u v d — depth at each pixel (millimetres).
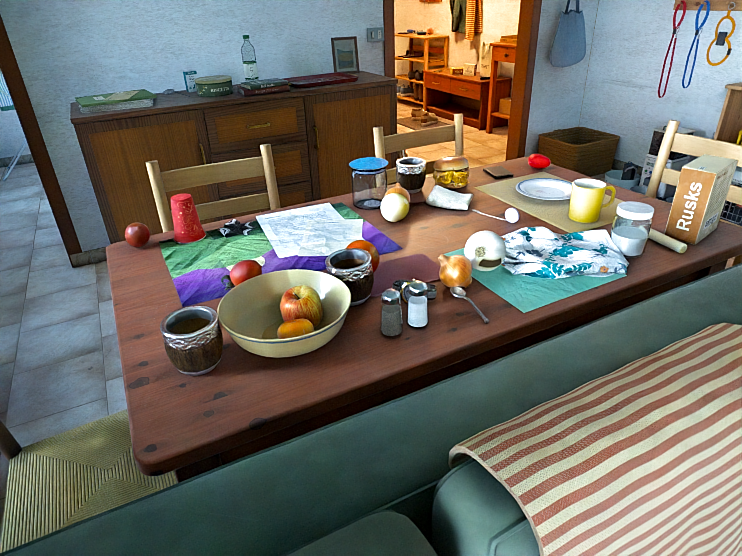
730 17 2968
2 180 4328
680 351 641
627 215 1098
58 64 2447
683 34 3270
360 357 865
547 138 3843
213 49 2722
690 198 1152
